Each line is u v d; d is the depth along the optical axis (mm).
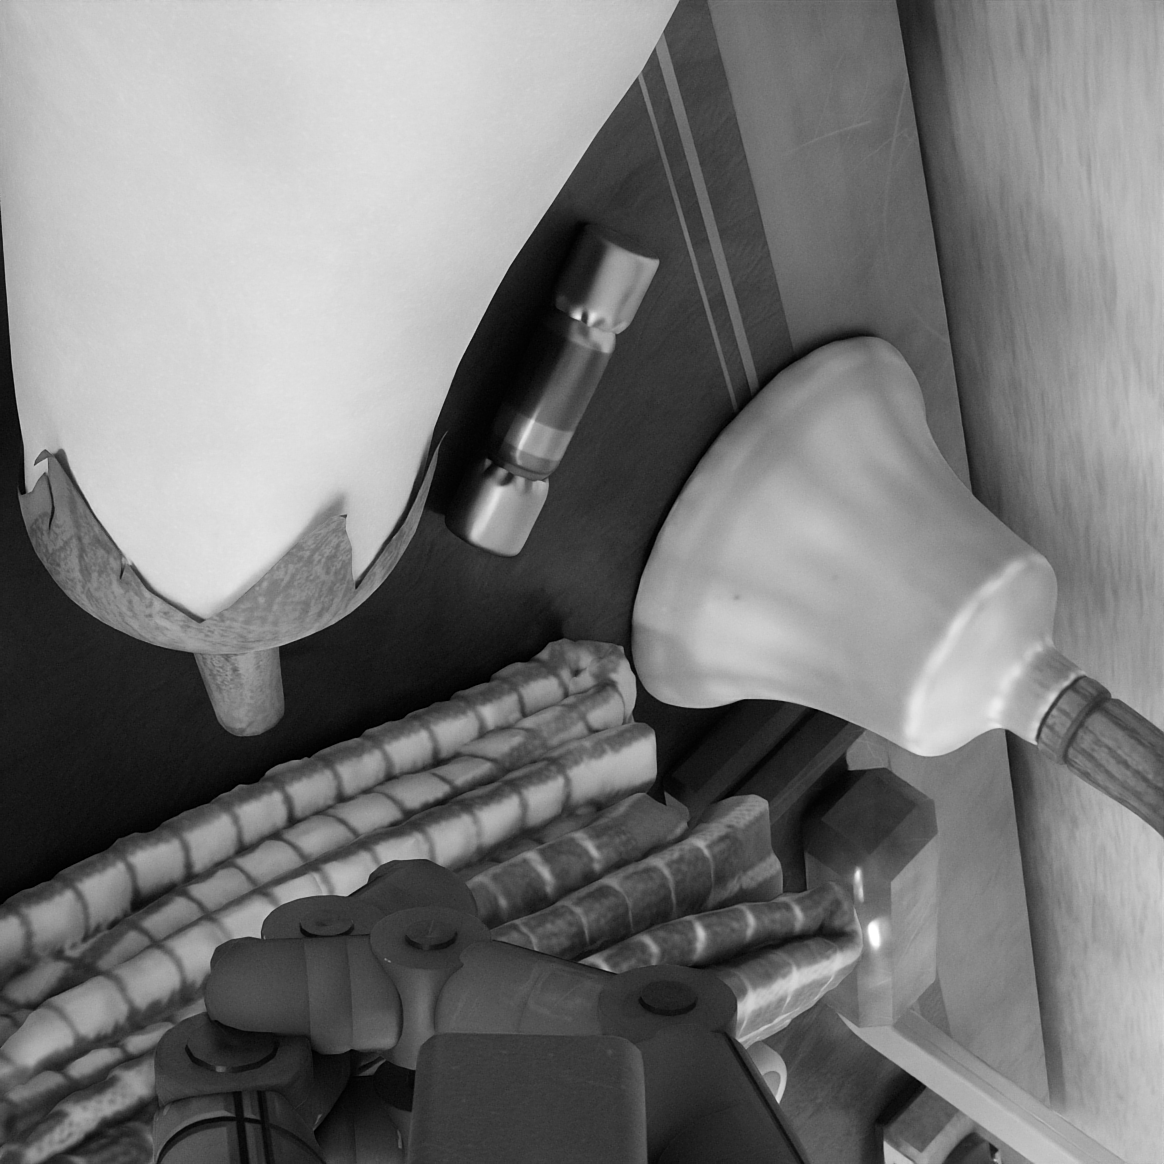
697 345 429
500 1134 148
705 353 433
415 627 410
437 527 399
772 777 511
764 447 451
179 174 233
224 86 221
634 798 424
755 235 424
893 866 508
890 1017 559
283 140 226
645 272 378
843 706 465
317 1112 215
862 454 458
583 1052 156
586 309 378
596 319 379
